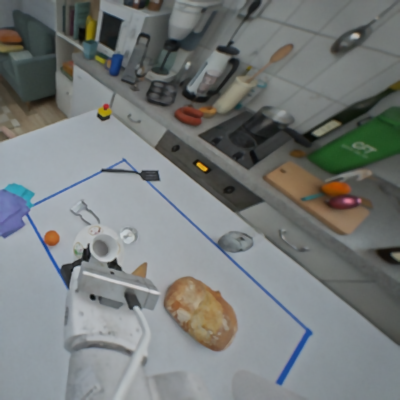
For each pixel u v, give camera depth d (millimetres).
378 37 567
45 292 497
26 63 1825
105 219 630
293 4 668
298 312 501
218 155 707
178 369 422
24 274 519
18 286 501
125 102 1013
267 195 628
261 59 798
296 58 718
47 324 457
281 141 769
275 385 364
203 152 750
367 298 544
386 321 532
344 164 642
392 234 548
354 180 668
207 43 931
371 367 442
